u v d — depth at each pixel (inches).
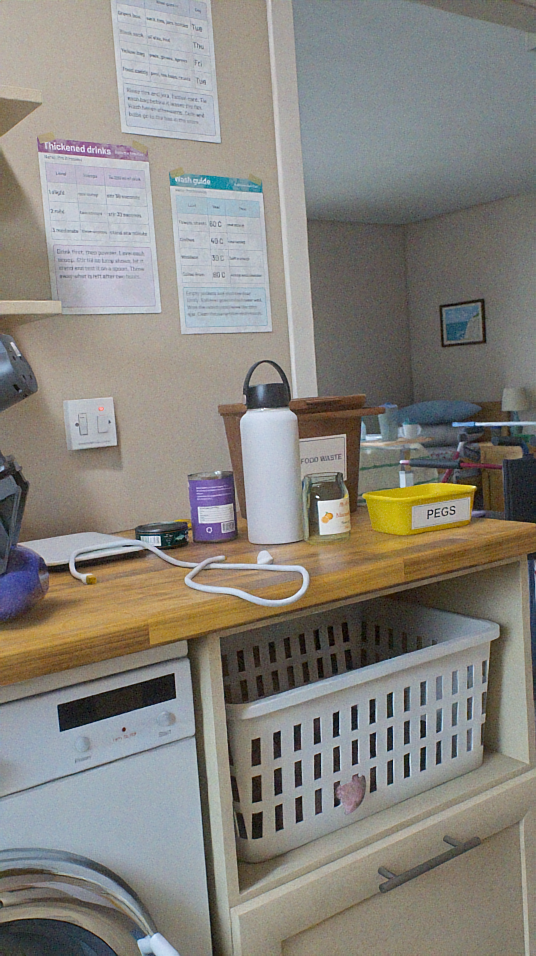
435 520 55.06
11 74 58.82
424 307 293.63
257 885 45.46
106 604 42.03
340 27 127.26
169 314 66.16
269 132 70.62
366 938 48.99
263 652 63.02
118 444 64.21
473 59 144.24
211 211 67.78
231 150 68.69
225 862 44.11
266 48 70.16
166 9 64.99
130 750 41.68
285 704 46.45
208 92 67.24
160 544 55.28
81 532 62.84
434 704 53.82
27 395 38.54
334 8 120.62
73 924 38.83
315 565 47.53
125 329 64.18
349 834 49.90
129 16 63.35
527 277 259.26
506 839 55.40
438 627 60.70
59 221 60.98
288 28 70.62
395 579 47.82
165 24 64.99
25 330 60.00
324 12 121.69
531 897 56.58
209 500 56.31
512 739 58.08
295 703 46.82
